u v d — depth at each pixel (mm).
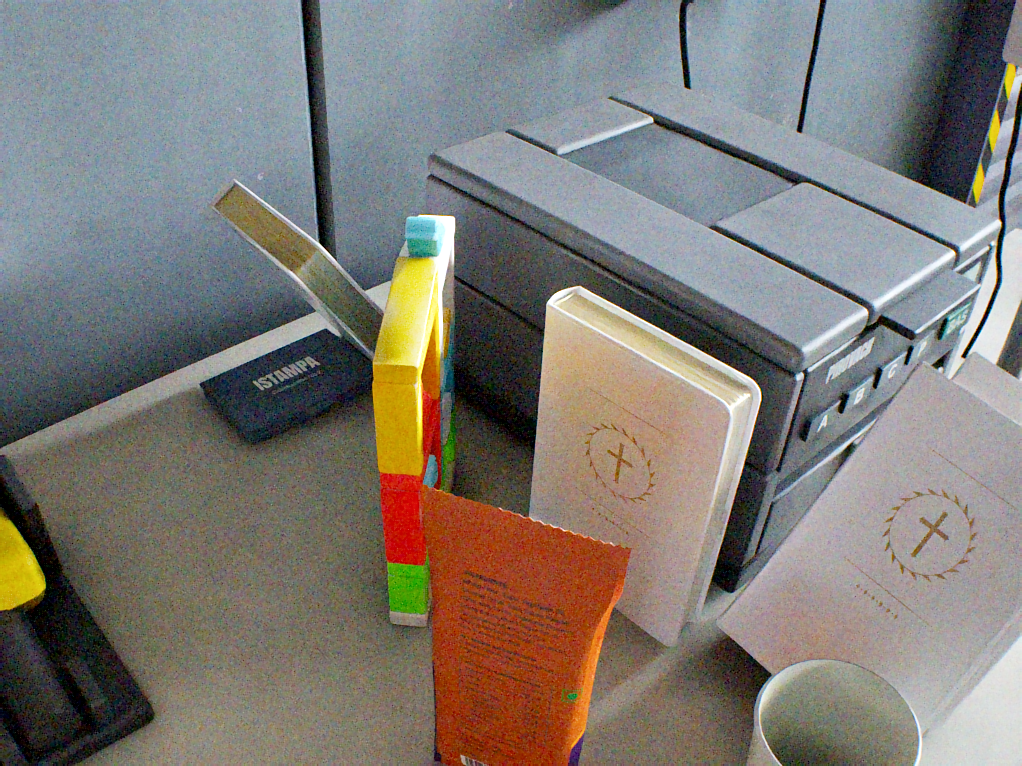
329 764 482
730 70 1017
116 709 489
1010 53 824
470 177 585
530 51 824
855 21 1127
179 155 670
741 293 479
